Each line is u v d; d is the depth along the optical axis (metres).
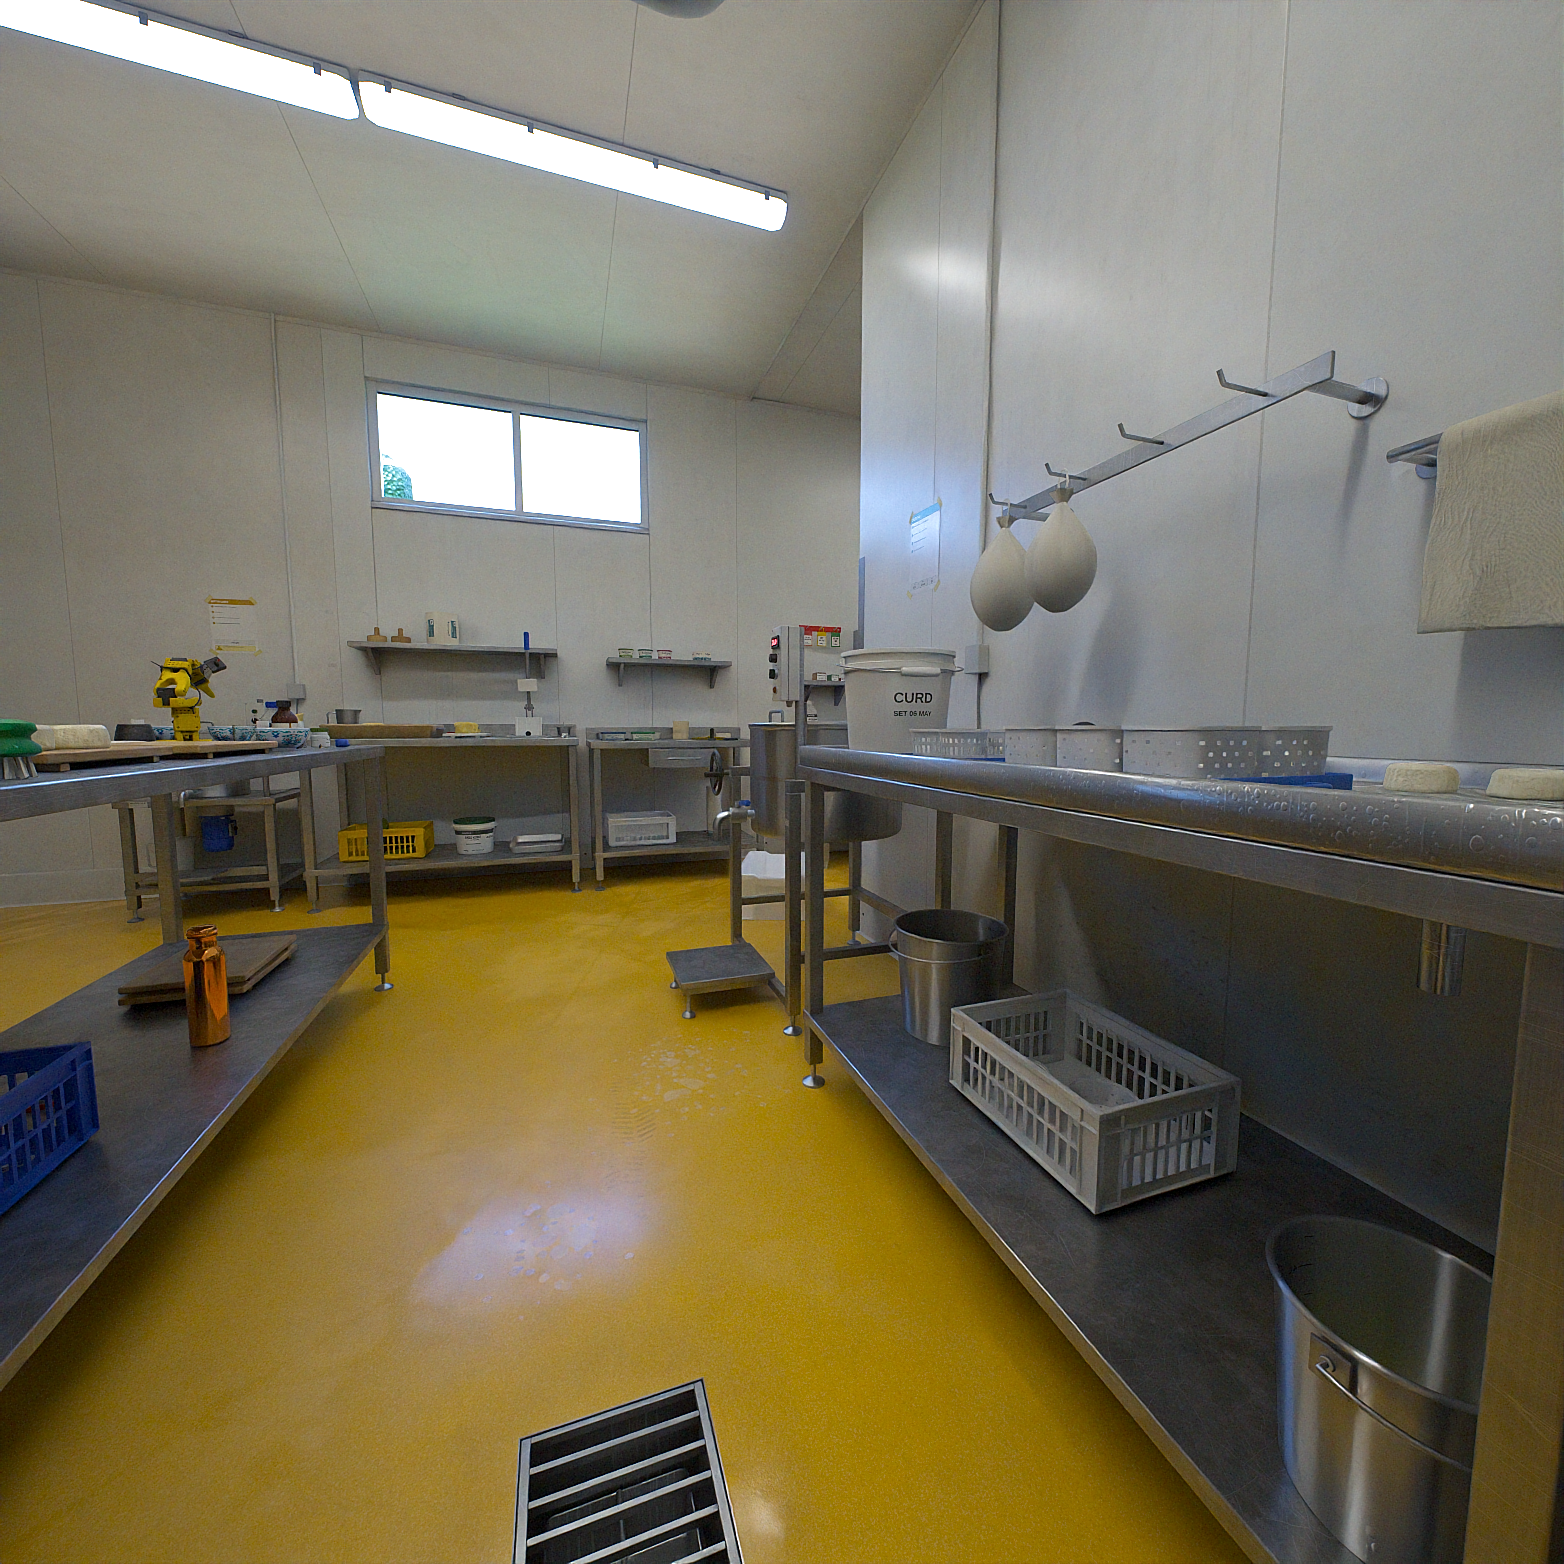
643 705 4.462
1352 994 1.152
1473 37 0.967
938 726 1.504
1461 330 0.989
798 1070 1.820
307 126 2.481
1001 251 1.982
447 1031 2.049
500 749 4.188
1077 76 1.682
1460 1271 0.669
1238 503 1.319
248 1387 0.947
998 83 1.973
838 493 4.798
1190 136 1.393
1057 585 1.412
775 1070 1.820
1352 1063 1.156
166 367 3.485
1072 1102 1.048
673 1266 1.160
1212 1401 0.733
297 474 3.714
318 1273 1.144
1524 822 0.417
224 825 3.414
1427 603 0.949
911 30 2.135
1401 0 1.046
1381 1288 0.714
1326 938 1.189
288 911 3.366
